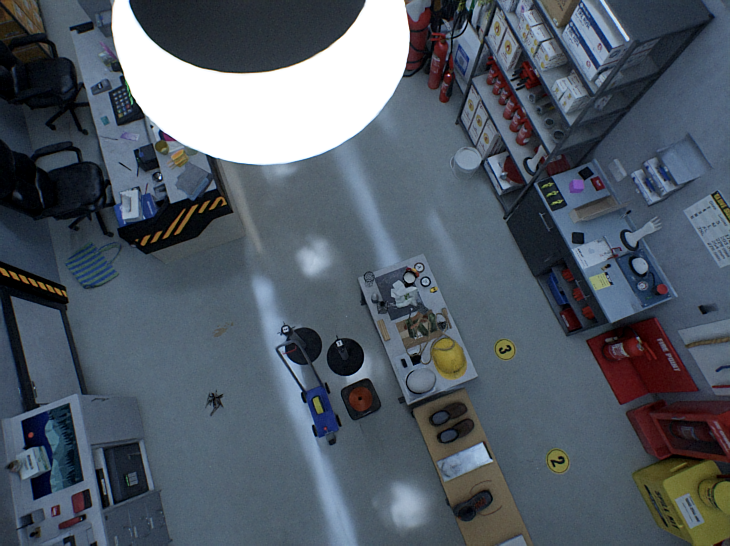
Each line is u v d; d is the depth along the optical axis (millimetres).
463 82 4770
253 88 521
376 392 3992
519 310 4207
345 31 529
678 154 2862
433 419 3458
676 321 3397
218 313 4182
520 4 3184
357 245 4378
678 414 3336
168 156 3435
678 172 2826
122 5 555
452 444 3444
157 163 3691
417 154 4662
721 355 3089
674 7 2371
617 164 3357
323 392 3916
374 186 4557
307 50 516
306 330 4122
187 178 3347
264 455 3842
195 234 3889
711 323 3070
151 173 3738
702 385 3383
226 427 3903
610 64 2637
